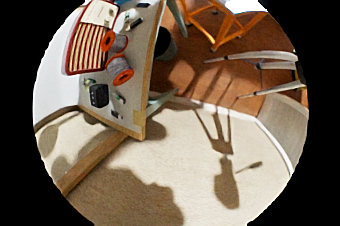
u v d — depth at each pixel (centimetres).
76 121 31.3
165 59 73.8
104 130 33.2
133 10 15.4
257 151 30.5
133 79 22.9
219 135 43.5
